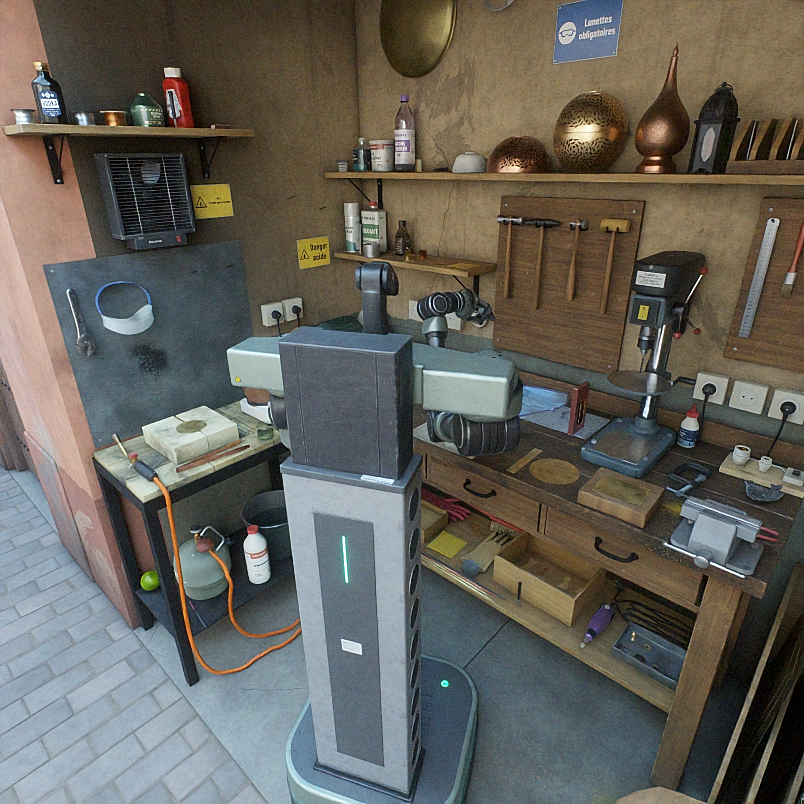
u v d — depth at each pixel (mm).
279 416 1199
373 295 1002
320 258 2291
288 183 2081
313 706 1284
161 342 1881
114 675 1932
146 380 1878
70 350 1674
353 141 2254
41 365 1752
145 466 1651
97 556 2141
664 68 1462
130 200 1674
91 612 2210
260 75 1883
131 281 1751
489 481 1637
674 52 1340
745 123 1291
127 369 1819
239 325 2091
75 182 1564
